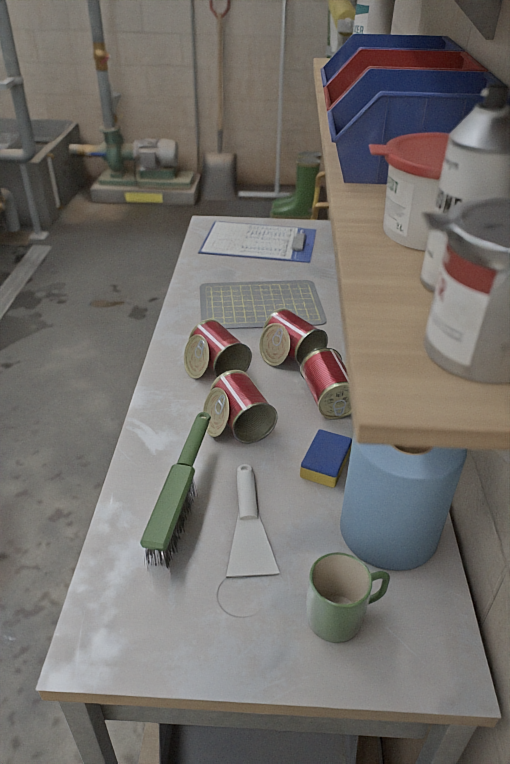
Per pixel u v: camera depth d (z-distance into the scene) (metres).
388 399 0.501
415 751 1.230
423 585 0.892
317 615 0.792
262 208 4.307
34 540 2.038
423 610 0.860
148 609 0.855
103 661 0.795
